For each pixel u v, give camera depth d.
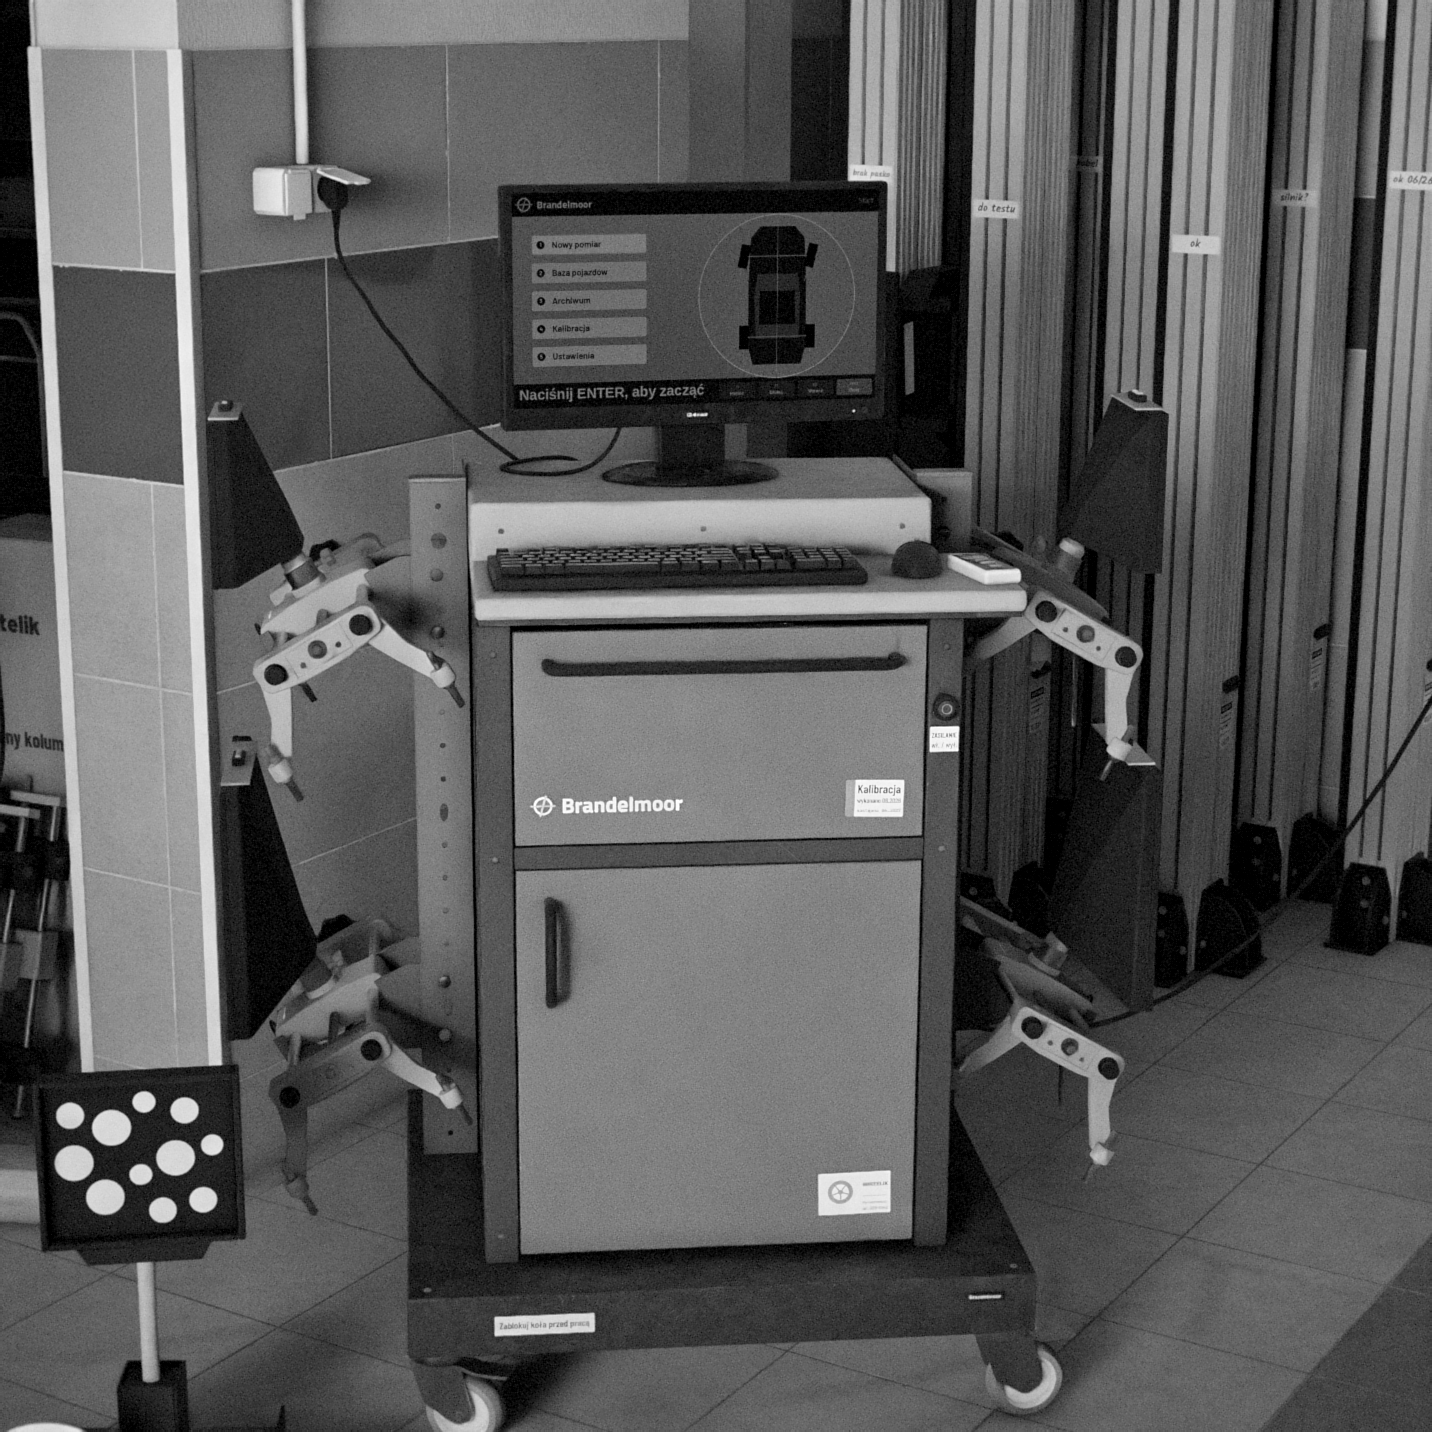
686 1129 3.462
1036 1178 4.266
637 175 4.788
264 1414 3.543
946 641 3.340
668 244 3.553
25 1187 4.069
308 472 4.153
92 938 4.253
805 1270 3.466
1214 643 5.043
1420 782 5.347
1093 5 5.340
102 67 3.880
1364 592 5.208
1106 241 5.191
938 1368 3.673
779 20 4.759
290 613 3.621
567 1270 3.462
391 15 4.178
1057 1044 3.672
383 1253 3.999
